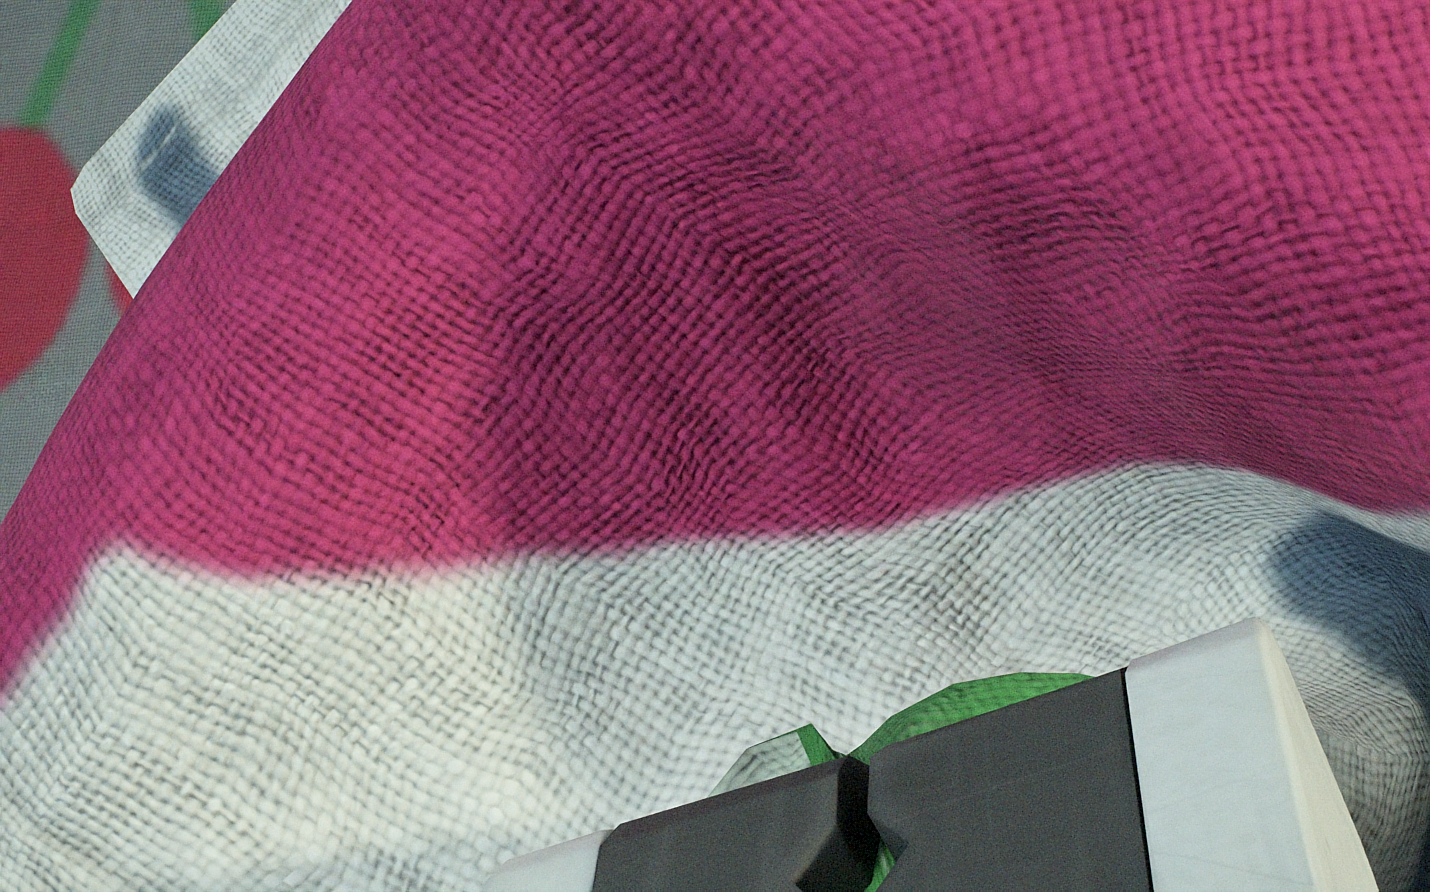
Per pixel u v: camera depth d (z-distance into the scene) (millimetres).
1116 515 120
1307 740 72
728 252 104
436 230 101
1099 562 121
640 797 118
